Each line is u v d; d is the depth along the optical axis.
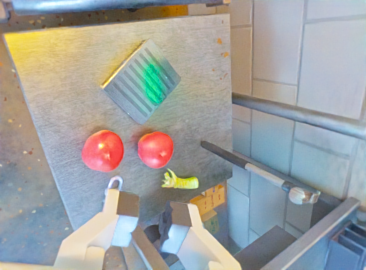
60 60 0.440
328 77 0.748
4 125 0.939
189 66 0.595
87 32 0.451
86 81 0.476
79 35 0.445
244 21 0.953
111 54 0.487
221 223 1.398
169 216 0.110
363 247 0.651
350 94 0.710
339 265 0.684
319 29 0.728
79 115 0.488
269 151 1.048
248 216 1.318
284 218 1.094
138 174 0.607
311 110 0.571
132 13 1.076
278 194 1.080
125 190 0.600
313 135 0.850
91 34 0.456
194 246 0.103
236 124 1.176
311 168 0.897
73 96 0.471
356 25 0.647
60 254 0.073
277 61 0.883
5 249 1.077
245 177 1.238
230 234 1.532
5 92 0.909
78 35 0.444
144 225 1.087
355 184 0.778
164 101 0.586
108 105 0.514
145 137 0.552
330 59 0.727
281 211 1.095
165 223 0.116
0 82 0.892
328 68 0.740
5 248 1.076
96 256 0.077
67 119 0.477
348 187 0.800
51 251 1.200
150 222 0.993
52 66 0.436
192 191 0.730
